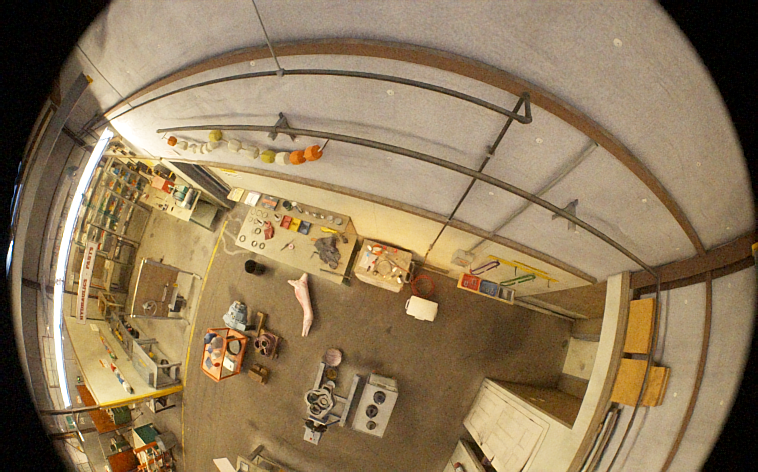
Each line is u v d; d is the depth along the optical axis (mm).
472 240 2229
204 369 3066
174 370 3608
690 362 450
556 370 3695
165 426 3427
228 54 678
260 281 4186
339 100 1015
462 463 2948
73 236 2212
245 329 3525
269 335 3787
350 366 3865
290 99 1060
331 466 3440
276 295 4129
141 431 2770
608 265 1468
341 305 4077
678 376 538
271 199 2791
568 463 1133
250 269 4062
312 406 2909
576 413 1893
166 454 3097
